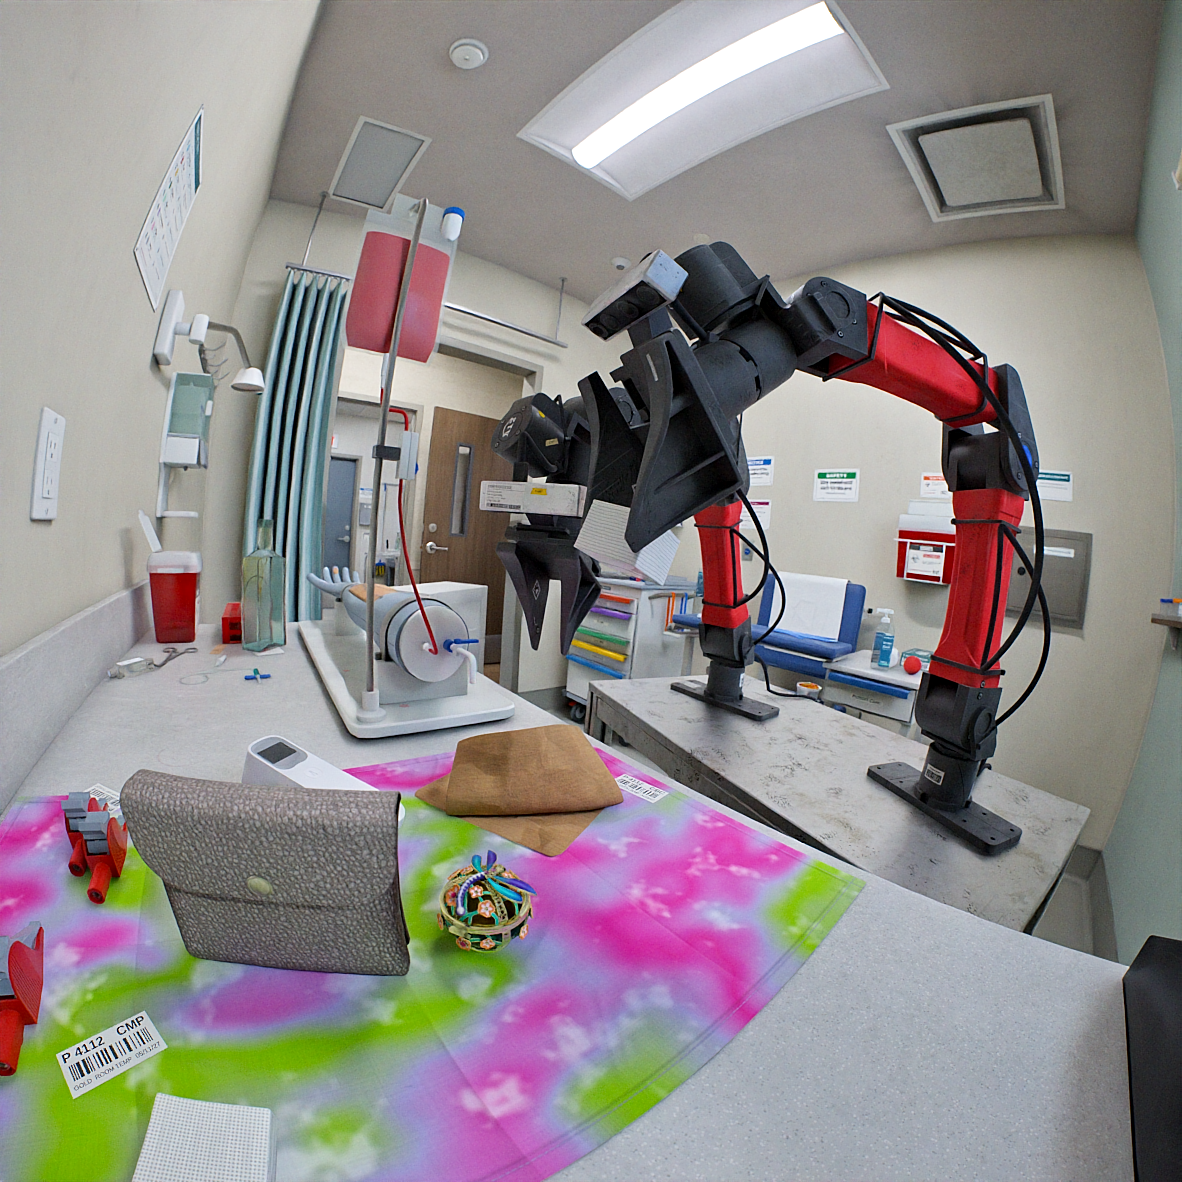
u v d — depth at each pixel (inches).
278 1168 2.56
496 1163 3.62
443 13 25.88
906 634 71.10
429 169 57.42
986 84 21.40
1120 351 37.01
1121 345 36.58
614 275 93.27
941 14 15.38
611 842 12.56
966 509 14.80
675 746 23.31
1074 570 47.60
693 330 11.45
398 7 23.65
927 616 68.17
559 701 122.51
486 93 41.19
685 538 109.88
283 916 6.13
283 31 15.92
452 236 16.87
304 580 72.75
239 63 12.91
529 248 83.88
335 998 6.06
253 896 5.77
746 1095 4.90
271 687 21.37
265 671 23.67
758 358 11.30
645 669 98.02
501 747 13.25
